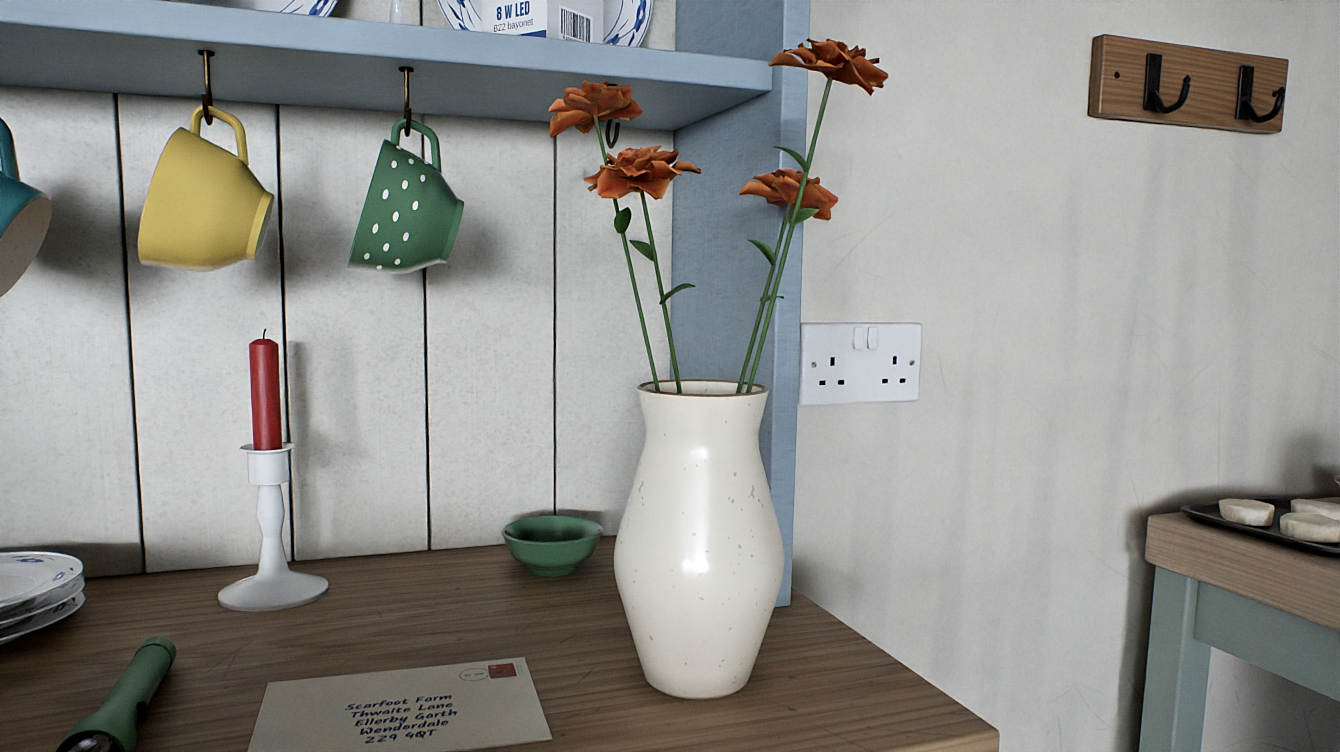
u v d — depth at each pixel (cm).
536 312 86.6
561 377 88.2
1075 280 110.2
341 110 78.5
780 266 53.0
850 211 98.6
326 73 64.5
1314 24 118.2
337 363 81.1
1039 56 104.4
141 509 78.2
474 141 82.6
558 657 62.7
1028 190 106.2
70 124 71.9
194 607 70.4
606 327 89.1
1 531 73.9
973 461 108.7
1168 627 110.7
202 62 61.4
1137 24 108.6
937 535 108.3
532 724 52.9
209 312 77.1
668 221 89.9
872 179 99.0
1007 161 104.7
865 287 100.5
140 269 74.9
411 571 80.1
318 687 57.0
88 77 66.7
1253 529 101.4
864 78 48.9
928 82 99.9
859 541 104.6
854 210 98.7
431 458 85.0
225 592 72.1
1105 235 110.9
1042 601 115.2
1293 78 118.1
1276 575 96.5
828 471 101.9
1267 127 114.9
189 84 68.8
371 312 81.5
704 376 83.4
